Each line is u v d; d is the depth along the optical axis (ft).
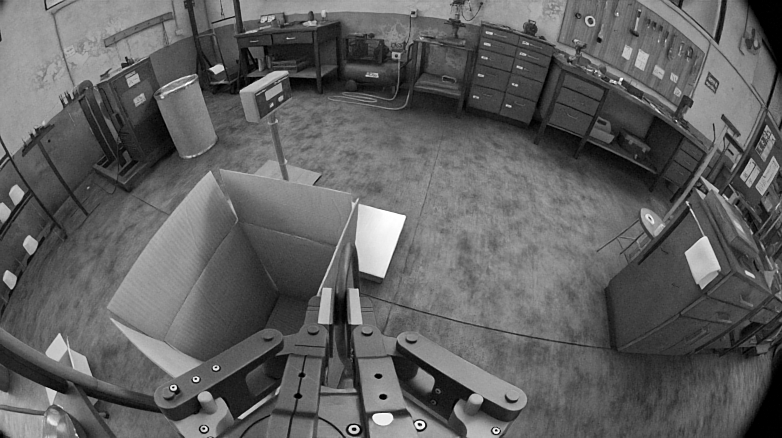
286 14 8.378
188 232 1.880
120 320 3.109
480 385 0.244
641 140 5.989
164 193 5.392
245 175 2.033
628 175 6.600
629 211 5.313
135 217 4.818
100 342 2.704
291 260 2.815
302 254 2.644
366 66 8.343
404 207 5.166
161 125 5.896
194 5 7.845
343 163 6.093
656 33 3.661
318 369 0.247
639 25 3.918
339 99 8.686
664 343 2.145
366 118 7.668
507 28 6.037
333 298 0.433
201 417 0.182
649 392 2.165
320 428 0.189
